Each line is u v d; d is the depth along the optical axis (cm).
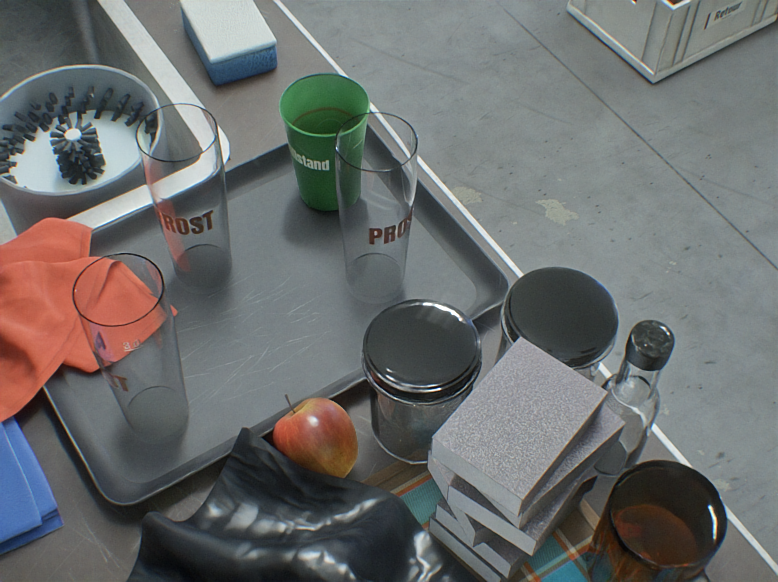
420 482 84.5
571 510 82.4
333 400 89.1
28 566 80.5
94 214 100.1
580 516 82.9
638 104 239.3
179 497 83.9
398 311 80.8
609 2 242.4
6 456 83.9
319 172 95.0
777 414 193.8
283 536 81.4
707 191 224.6
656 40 235.0
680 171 227.8
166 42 114.2
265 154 102.0
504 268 97.0
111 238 97.3
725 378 198.2
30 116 110.4
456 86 242.1
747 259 214.3
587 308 80.9
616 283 210.7
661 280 211.1
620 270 212.5
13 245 97.3
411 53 248.3
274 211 100.2
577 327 79.8
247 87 110.2
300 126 97.8
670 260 214.0
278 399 88.6
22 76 127.3
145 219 98.3
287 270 96.2
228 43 108.2
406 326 79.9
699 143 232.6
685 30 235.1
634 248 215.7
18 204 102.4
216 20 110.2
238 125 107.1
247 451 82.4
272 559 74.1
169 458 85.4
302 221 99.5
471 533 74.8
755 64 247.5
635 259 214.1
